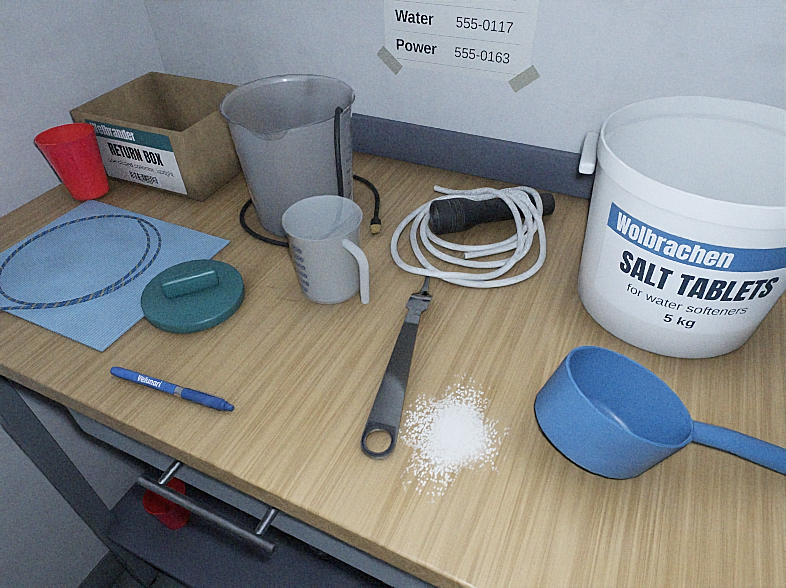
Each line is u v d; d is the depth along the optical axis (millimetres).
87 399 524
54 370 552
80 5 830
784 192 544
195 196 781
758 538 410
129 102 860
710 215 424
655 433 455
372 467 461
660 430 451
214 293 612
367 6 757
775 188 553
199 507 525
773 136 541
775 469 429
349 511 433
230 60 918
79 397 526
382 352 558
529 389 518
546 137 760
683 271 469
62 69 831
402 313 600
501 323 585
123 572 1273
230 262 677
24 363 561
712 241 440
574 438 414
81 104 873
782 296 604
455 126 811
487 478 451
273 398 518
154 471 1166
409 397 515
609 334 569
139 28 929
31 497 991
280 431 491
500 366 540
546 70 705
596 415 395
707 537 411
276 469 463
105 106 823
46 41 799
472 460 464
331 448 476
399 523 425
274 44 861
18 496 966
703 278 466
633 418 473
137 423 502
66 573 1119
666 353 540
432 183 805
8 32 752
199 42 924
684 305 492
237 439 486
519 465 459
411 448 474
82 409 536
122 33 904
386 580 522
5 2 739
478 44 721
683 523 420
